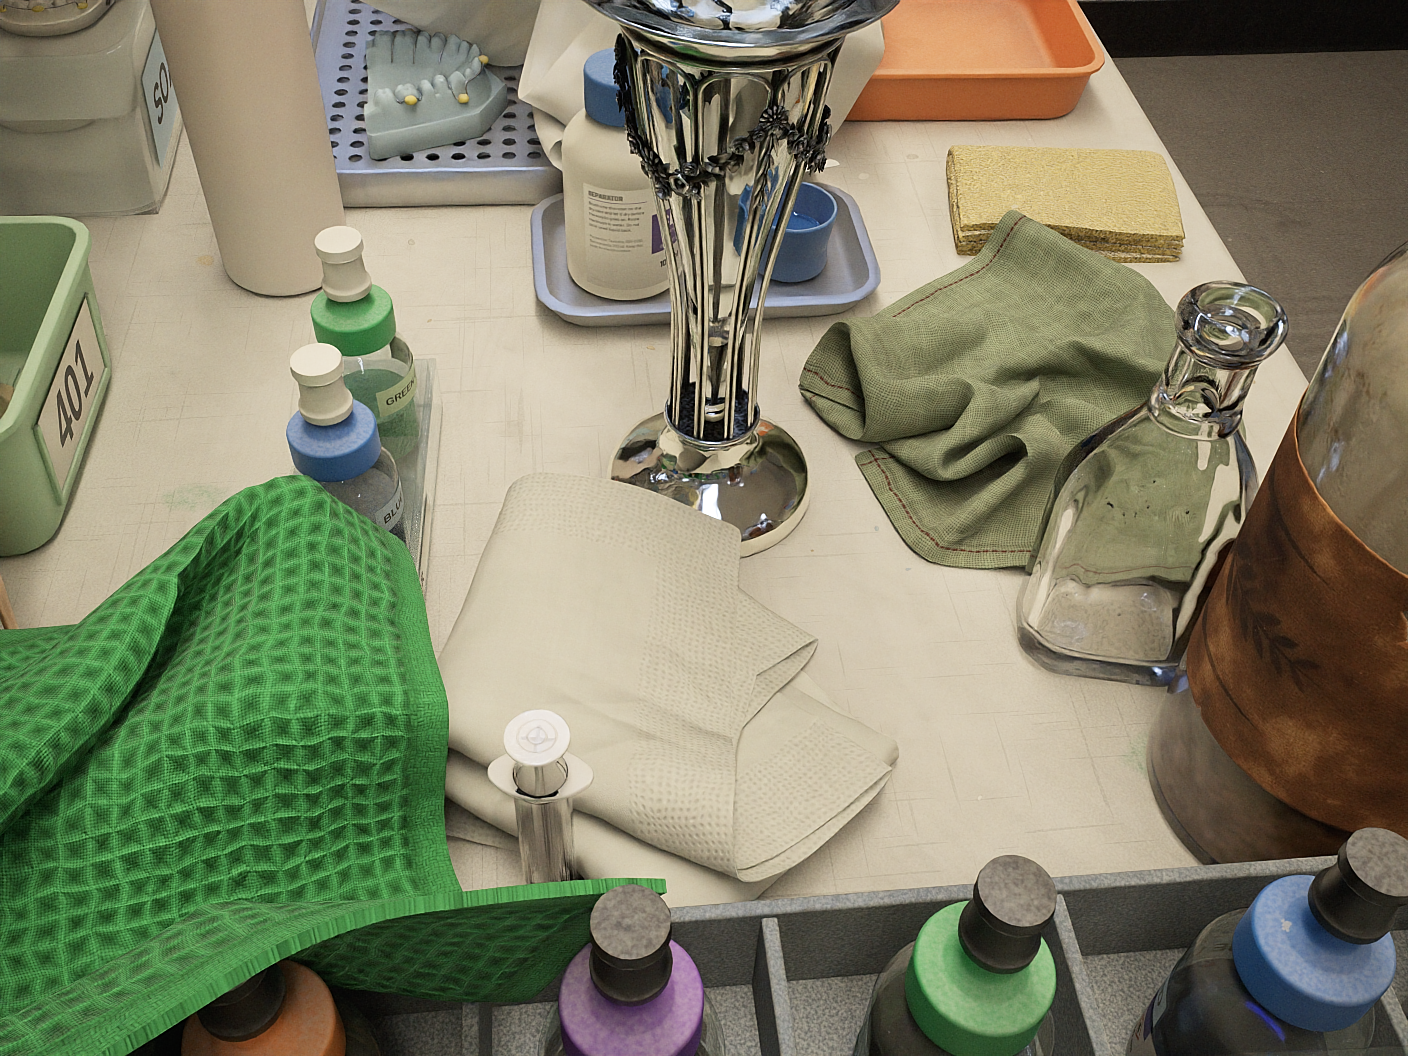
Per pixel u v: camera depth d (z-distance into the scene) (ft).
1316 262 6.594
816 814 1.233
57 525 1.486
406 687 1.037
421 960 0.872
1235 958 0.928
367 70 2.171
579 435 1.631
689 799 1.149
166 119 1.931
